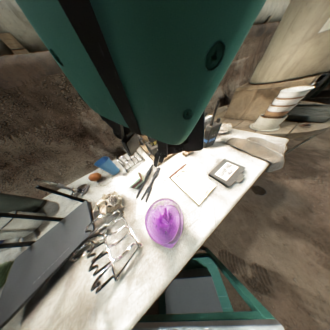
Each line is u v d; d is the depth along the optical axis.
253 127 0.464
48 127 0.597
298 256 0.505
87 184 0.398
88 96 0.052
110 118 0.064
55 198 0.380
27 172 0.681
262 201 0.731
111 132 0.837
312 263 0.479
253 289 0.466
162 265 0.165
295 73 0.343
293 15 0.299
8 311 0.148
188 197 0.246
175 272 0.156
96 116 0.716
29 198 0.334
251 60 1.466
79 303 0.156
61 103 0.582
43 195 0.757
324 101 1.149
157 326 0.185
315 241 0.528
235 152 0.325
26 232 0.272
